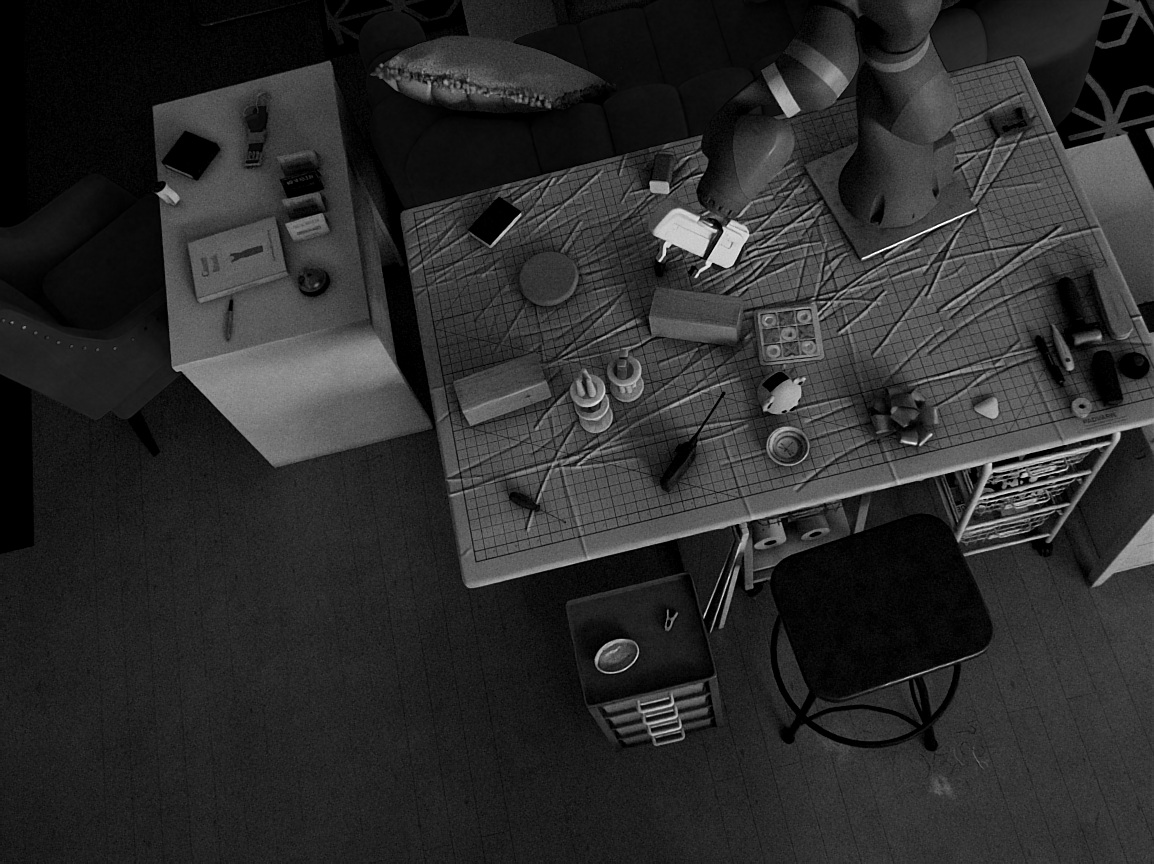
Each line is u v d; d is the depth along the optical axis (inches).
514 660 143.75
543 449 113.39
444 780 139.27
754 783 134.90
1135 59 165.58
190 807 141.70
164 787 143.01
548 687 141.98
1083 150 132.27
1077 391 109.09
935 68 100.00
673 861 132.76
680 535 108.61
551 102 132.46
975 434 108.69
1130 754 131.23
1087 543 136.35
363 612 148.44
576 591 146.12
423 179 143.51
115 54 189.47
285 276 133.52
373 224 152.45
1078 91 154.73
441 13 184.23
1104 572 133.45
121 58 188.98
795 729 132.51
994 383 110.37
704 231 95.86
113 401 145.93
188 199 139.41
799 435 110.12
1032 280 113.94
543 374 112.52
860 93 106.71
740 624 142.07
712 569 128.64
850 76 91.31
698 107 141.13
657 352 115.85
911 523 115.13
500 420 115.13
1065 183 117.55
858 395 111.55
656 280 118.95
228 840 139.65
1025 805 130.54
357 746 142.06
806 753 135.46
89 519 158.13
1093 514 132.78
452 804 138.10
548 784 137.64
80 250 152.51
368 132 177.28
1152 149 131.20
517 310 119.60
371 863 136.66
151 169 179.61
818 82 90.24
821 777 134.26
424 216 125.38
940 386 110.90
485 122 143.32
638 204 122.66
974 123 121.49
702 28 158.30
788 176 121.74
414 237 124.51
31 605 154.35
